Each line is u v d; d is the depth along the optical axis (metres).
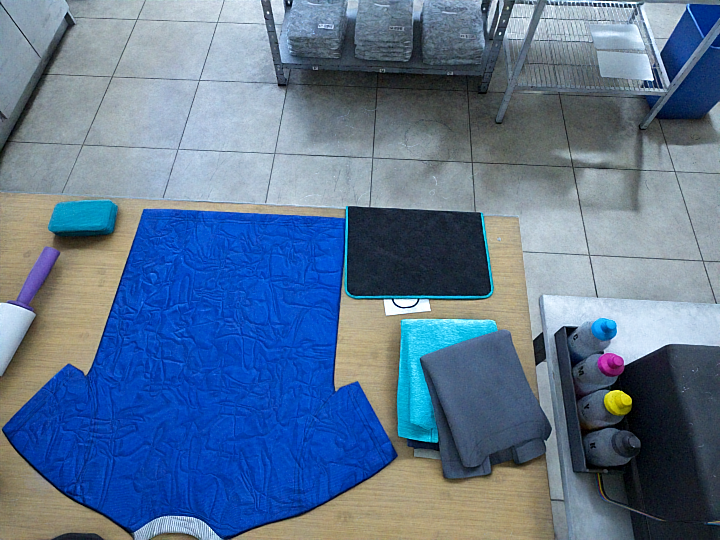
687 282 1.587
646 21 1.914
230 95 2.004
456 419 0.640
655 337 0.722
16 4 1.842
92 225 0.800
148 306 0.755
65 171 1.819
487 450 0.643
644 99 1.981
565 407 0.669
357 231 0.822
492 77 2.046
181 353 0.719
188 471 0.641
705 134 1.889
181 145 1.877
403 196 1.756
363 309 0.756
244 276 0.779
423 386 0.662
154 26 2.215
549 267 1.616
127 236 0.822
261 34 2.185
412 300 0.762
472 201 1.744
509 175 1.799
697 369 0.526
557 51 2.121
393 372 0.709
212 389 0.694
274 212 0.844
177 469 0.643
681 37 1.740
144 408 0.681
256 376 0.702
